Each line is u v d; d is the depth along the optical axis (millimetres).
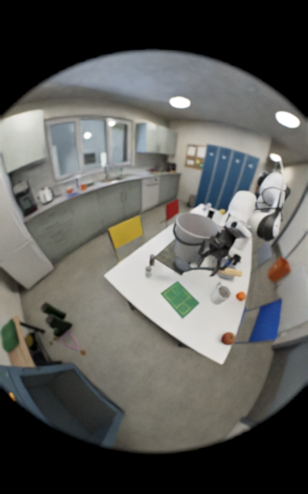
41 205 1108
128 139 1773
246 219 309
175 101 879
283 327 665
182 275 669
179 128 2018
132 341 929
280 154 1315
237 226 277
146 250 801
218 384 552
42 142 603
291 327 546
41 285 1208
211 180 2168
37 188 1065
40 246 1150
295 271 970
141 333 996
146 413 375
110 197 1753
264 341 347
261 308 588
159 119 1778
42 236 1126
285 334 586
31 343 526
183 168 2804
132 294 571
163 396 523
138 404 450
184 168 2786
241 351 769
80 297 1203
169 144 2236
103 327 998
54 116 533
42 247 1182
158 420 311
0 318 408
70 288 1265
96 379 590
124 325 1042
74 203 1315
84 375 591
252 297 1250
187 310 516
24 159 557
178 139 2274
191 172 2741
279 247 1794
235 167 1640
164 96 802
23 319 776
